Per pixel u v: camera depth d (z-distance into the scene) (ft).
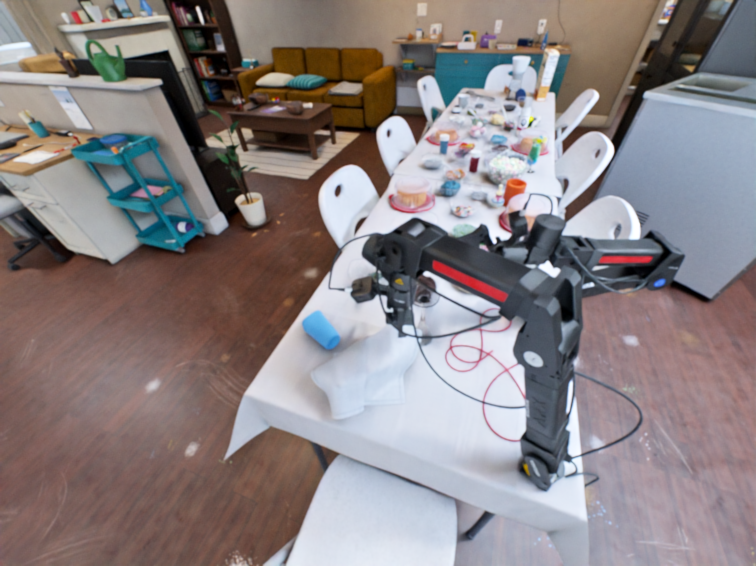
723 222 5.279
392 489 2.757
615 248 2.210
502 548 3.530
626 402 4.681
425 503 2.670
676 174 5.524
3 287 7.052
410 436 2.152
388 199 4.529
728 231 5.275
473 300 3.045
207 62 16.211
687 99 4.967
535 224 2.086
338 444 2.505
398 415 2.259
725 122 4.781
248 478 4.123
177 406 4.877
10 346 5.837
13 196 7.058
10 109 7.619
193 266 7.362
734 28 5.825
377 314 2.958
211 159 7.857
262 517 3.813
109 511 3.911
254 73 14.084
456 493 2.312
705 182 5.255
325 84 14.287
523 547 3.530
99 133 7.138
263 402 2.404
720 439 4.269
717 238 5.430
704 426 4.398
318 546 2.513
